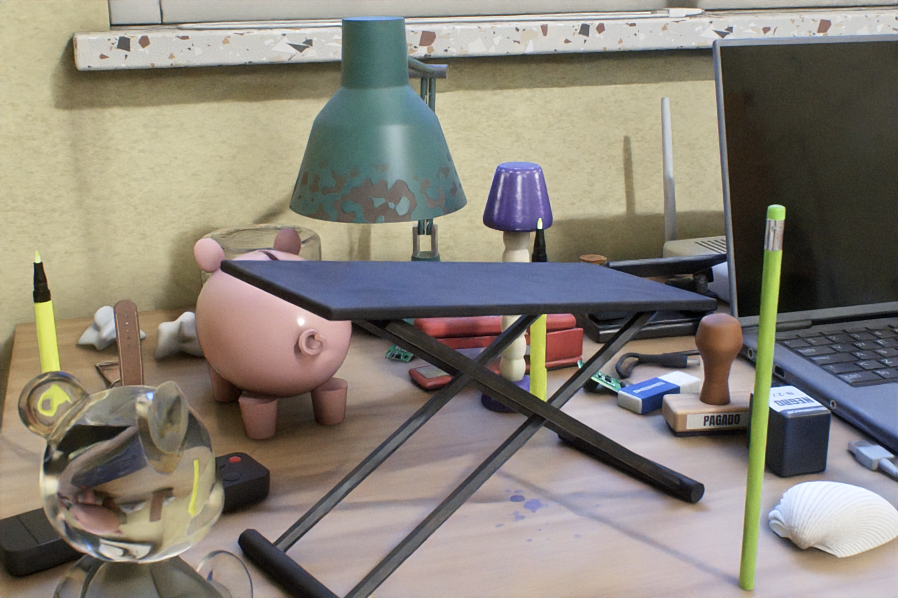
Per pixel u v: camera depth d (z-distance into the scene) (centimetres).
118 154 96.3
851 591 54.5
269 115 99.4
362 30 72.9
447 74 93.8
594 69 107.6
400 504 63.5
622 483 65.8
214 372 77.4
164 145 97.3
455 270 59.1
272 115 99.4
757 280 86.9
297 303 47.8
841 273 88.8
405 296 50.3
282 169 101.0
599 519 61.6
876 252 89.6
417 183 73.3
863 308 89.4
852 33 109.4
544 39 99.9
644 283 63.3
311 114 100.5
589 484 65.7
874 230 89.5
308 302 47.1
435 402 61.2
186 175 98.6
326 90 100.3
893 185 89.9
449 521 61.6
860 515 57.8
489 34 98.3
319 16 102.7
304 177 75.3
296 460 69.2
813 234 88.1
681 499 63.8
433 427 73.9
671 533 60.1
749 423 69.2
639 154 111.6
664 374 82.8
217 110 97.9
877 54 89.2
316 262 56.0
